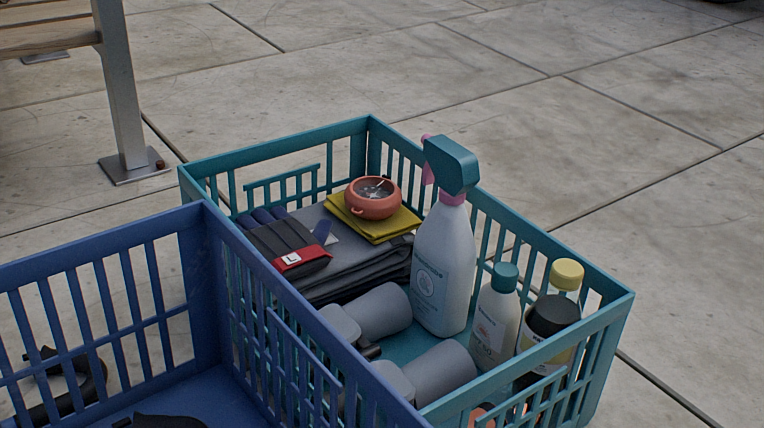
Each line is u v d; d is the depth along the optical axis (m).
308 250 0.862
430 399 0.775
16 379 0.680
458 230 0.828
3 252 1.026
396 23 1.961
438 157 0.808
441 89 1.595
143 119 1.420
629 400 0.847
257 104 1.481
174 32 1.814
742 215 1.210
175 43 1.750
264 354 0.719
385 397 0.526
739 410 0.843
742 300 1.017
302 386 0.662
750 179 1.317
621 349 0.920
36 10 1.171
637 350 0.920
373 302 0.871
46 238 1.059
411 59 1.739
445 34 1.904
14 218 1.097
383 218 0.938
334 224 0.963
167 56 1.677
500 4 2.159
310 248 0.866
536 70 1.730
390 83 1.609
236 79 1.584
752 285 1.047
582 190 1.254
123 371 0.762
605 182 1.282
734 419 0.831
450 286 0.855
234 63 1.672
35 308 0.931
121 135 1.180
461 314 0.895
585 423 0.806
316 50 1.758
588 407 0.786
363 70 1.665
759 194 1.272
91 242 0.658
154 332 0.904
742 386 0.876
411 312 0.885
